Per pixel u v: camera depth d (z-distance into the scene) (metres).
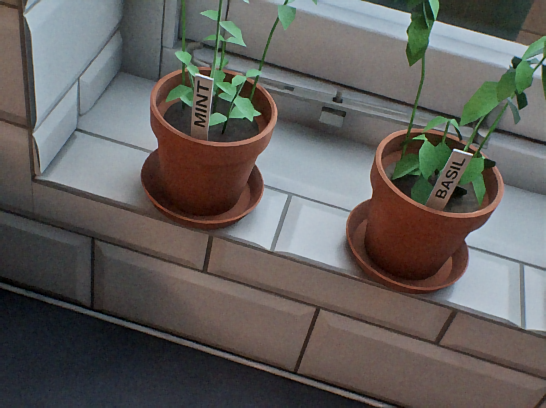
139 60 0.681
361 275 0.557
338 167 0.646
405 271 0.546
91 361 0.641
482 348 0.577
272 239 0.571
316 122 0.678
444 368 0.605
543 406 0.610
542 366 0.574
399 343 0.599
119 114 0.644
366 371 0.633
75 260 0.630
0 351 0.633
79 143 0.607
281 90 0.641
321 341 0.622
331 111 0.645
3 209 0.615
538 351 0.564
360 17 0.632
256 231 0.570
